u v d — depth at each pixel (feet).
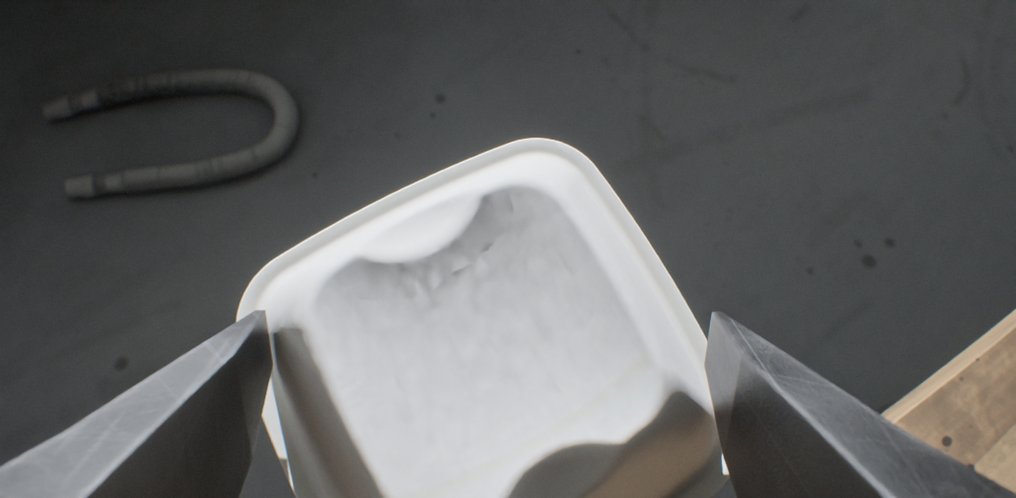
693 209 3.769
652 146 3.902
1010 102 4.006
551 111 3.981
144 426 0.296
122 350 3.499
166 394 0.319
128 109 3.982
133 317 3.558
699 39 4.150
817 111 3.979
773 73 4.067
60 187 3.812
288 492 3.267
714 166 3.859
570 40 4.149
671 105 3.994
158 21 4.194
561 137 3.923
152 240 3.704
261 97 3.947
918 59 4.103
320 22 4.190
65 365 3.471
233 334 0.375
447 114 3.974
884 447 0.290
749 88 4.032
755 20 4.197
